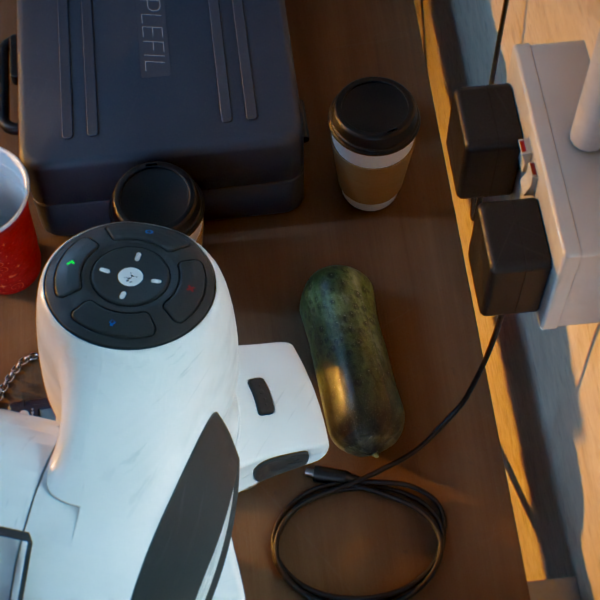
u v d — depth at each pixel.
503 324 1.082
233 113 0.943
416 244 0.999
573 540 0.907
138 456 0.509
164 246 0.537
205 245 1.001
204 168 0.946
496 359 1.128
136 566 0.500
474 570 0.872
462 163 0.768
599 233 0.694
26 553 0.497
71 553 0.500
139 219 0.890
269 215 1.014
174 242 0.540
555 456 0.938
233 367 0.570
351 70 1.084
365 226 1.008
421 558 0.877
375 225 1.008
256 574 0.873
